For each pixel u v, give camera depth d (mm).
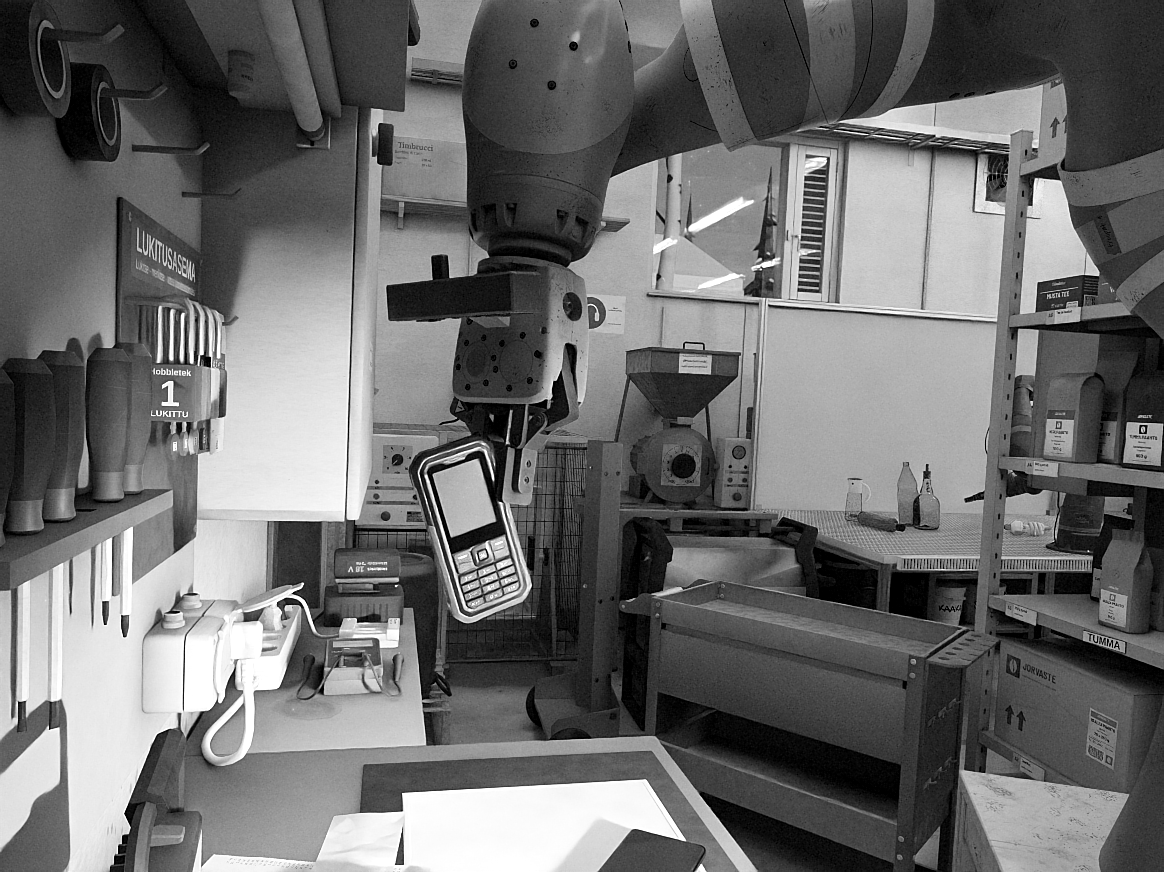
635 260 4756
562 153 594
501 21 588
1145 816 669
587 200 611
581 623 3212
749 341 4937
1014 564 2945
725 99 629
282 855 743
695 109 668
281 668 1167
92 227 578
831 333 4027
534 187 592
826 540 3251
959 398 4193
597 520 3168
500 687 3771
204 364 838
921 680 1800
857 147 5008
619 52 606
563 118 590
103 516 481
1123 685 1789
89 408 524
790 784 2203
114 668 658
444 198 4199
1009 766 3169
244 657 843
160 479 754
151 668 733
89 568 595
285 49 662
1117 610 1820
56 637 460
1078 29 585
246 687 849
